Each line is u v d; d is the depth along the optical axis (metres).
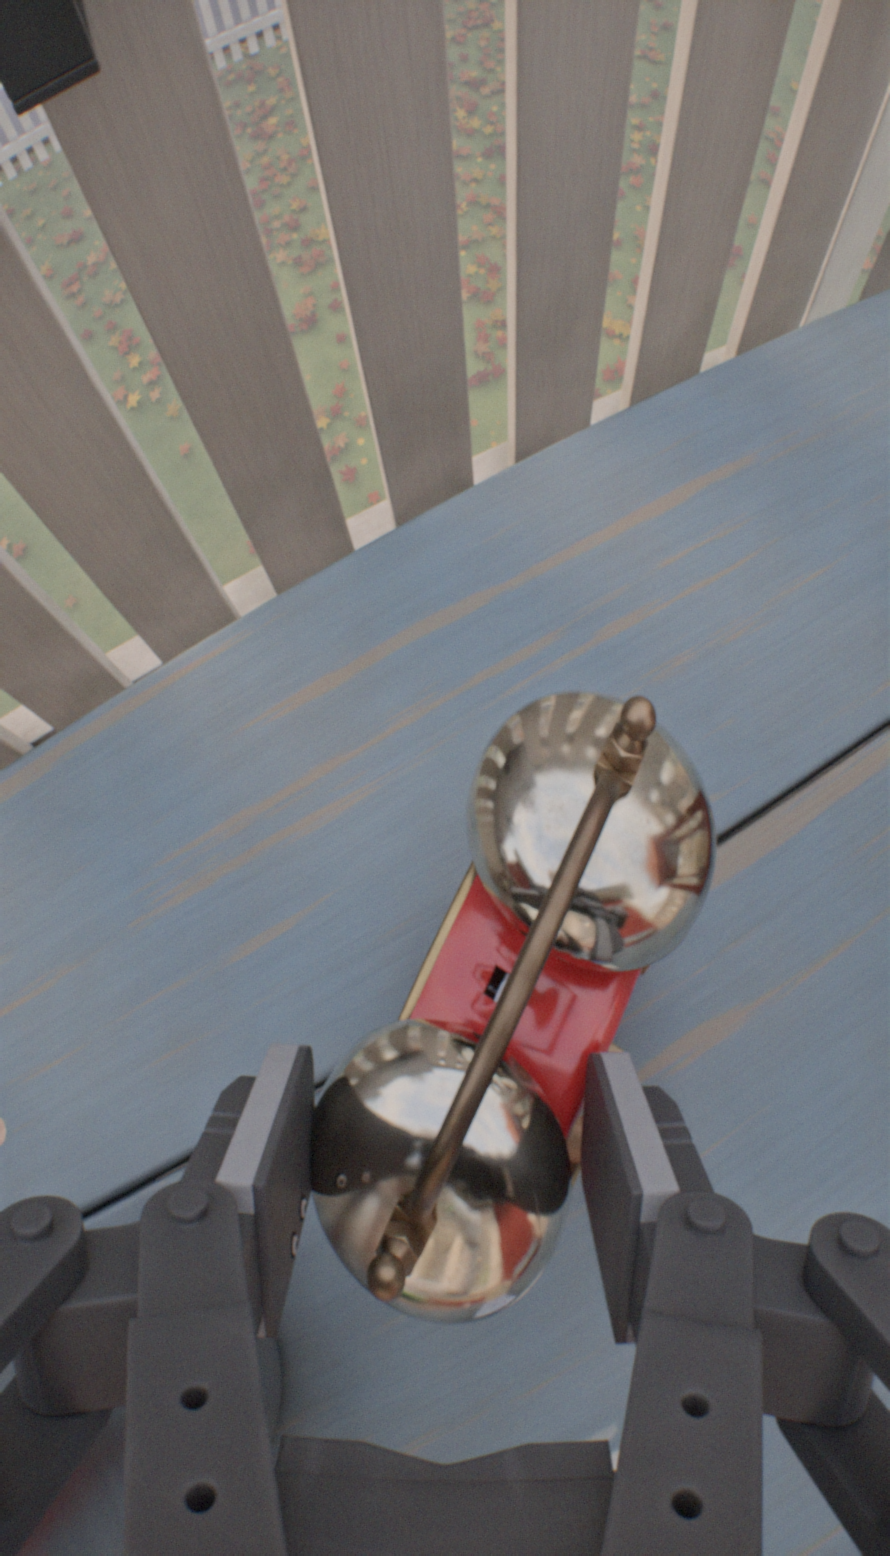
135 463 0.579
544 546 0.284
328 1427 0.217
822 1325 0.080
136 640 0.864
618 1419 0.216
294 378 0.593
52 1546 0.100
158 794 0.267
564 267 0.624
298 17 0.368
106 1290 0.080
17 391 0.470
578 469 0.291
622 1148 0.105
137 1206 0.234
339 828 0.262
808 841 0.256
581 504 0.288
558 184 0.547
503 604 0.279
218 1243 0.083
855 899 0.251
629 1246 0.098
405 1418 0.218
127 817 0.265
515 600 0.279
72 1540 0.105
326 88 0.411
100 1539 0.111
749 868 0.255
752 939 0.250
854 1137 0.233
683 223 0.635
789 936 0.249
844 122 0.599
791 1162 0.233
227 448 0.618
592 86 0.485
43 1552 0.098
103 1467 0.122
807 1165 0.232
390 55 0.410
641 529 0.285
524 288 0.625
